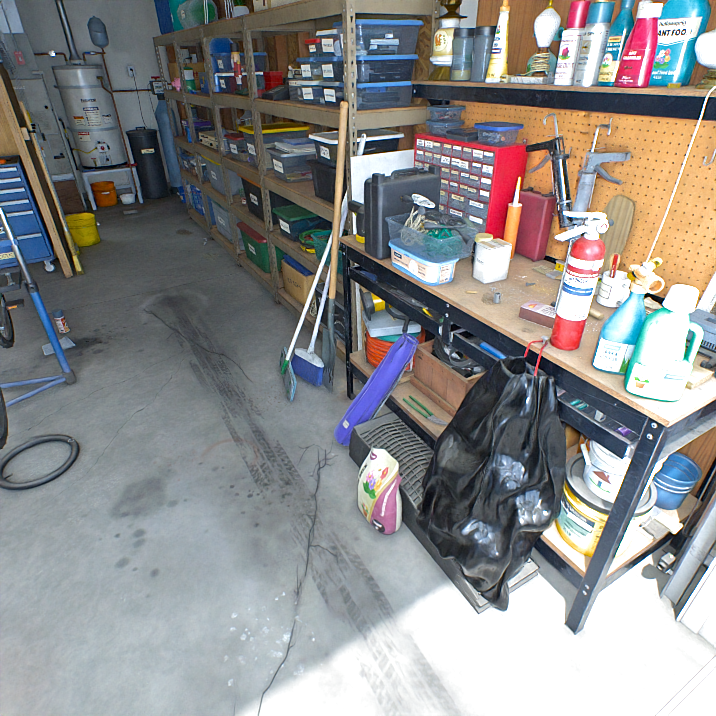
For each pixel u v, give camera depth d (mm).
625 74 1266
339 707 1372
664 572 1570
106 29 5907
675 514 1587
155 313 3566
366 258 2017
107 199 6254
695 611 1498
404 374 2323
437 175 1848
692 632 1529
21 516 1979
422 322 1786
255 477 2138
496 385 1348
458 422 1464
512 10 1760
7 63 3648
